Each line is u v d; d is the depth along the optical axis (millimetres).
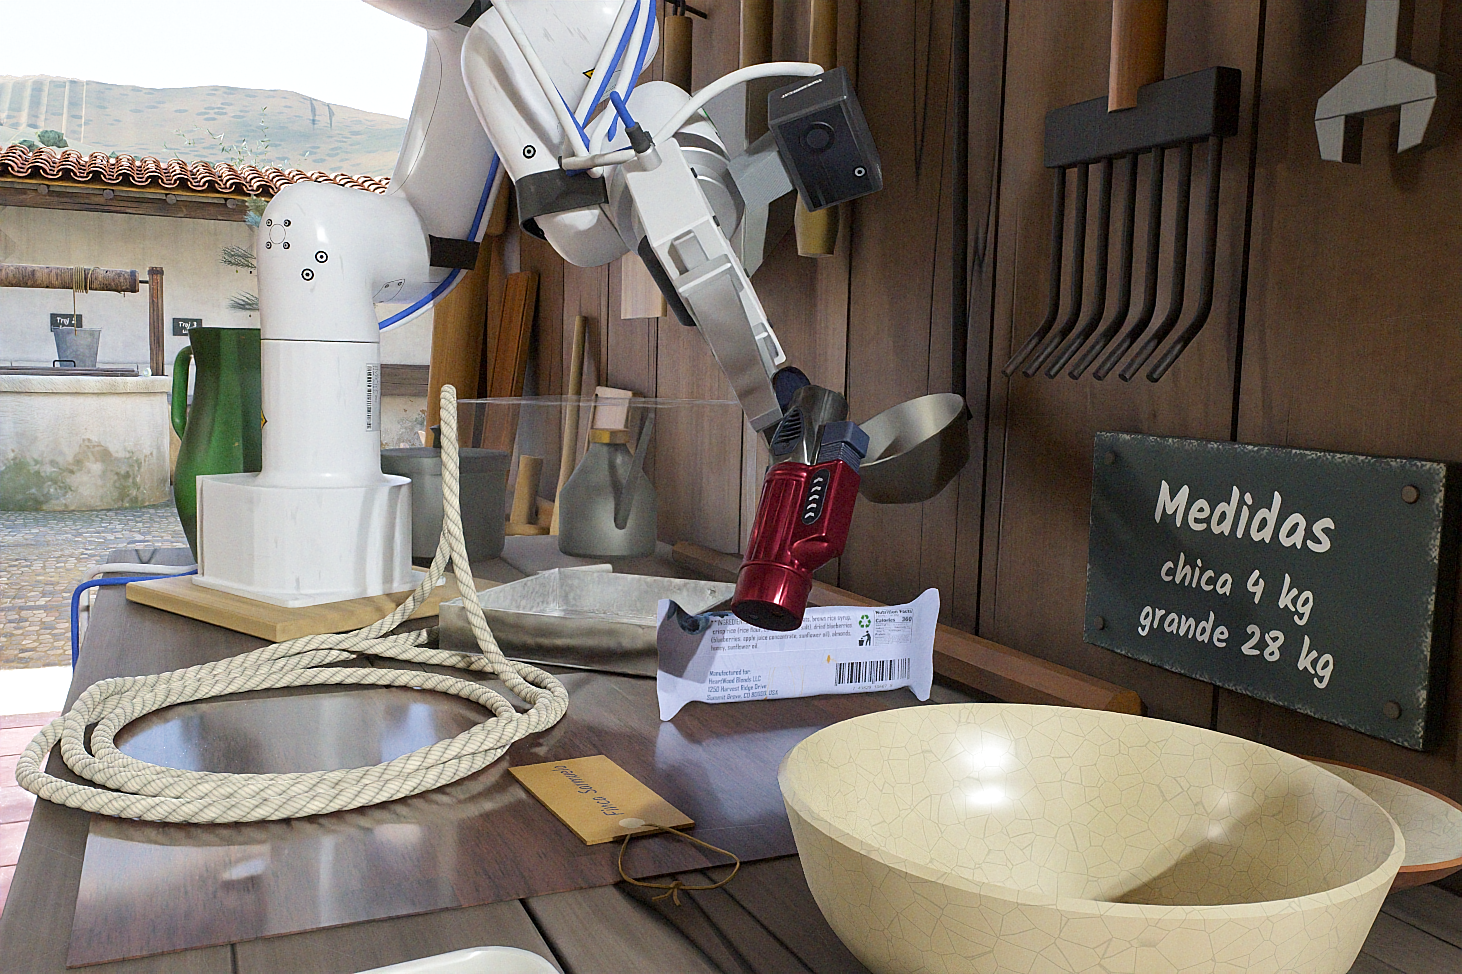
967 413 772
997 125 751
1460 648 486
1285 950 267
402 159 945
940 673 699
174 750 553
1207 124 555
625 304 1193
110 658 715
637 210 637
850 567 923
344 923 390
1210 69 553
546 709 574
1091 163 642
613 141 726
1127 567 634
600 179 727
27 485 7486
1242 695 586
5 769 2963
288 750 557
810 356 975
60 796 479
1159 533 613
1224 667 577
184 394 1069
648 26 743
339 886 417
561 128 784
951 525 802
